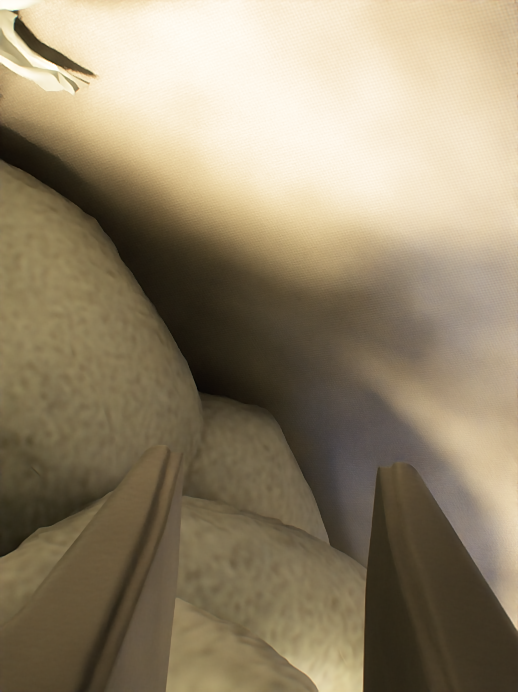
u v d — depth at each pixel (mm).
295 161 207
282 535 204
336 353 236
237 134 207
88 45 204
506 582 269
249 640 141
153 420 212
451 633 73
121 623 72
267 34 192
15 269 203
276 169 210
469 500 254
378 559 92
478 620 74
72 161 222
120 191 224
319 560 205
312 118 200
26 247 205
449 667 69
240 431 231
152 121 210
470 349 225
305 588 199
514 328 218
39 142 221
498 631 73
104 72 206
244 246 224
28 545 178
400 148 199
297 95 198
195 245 227
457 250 210
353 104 196
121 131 214
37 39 206
